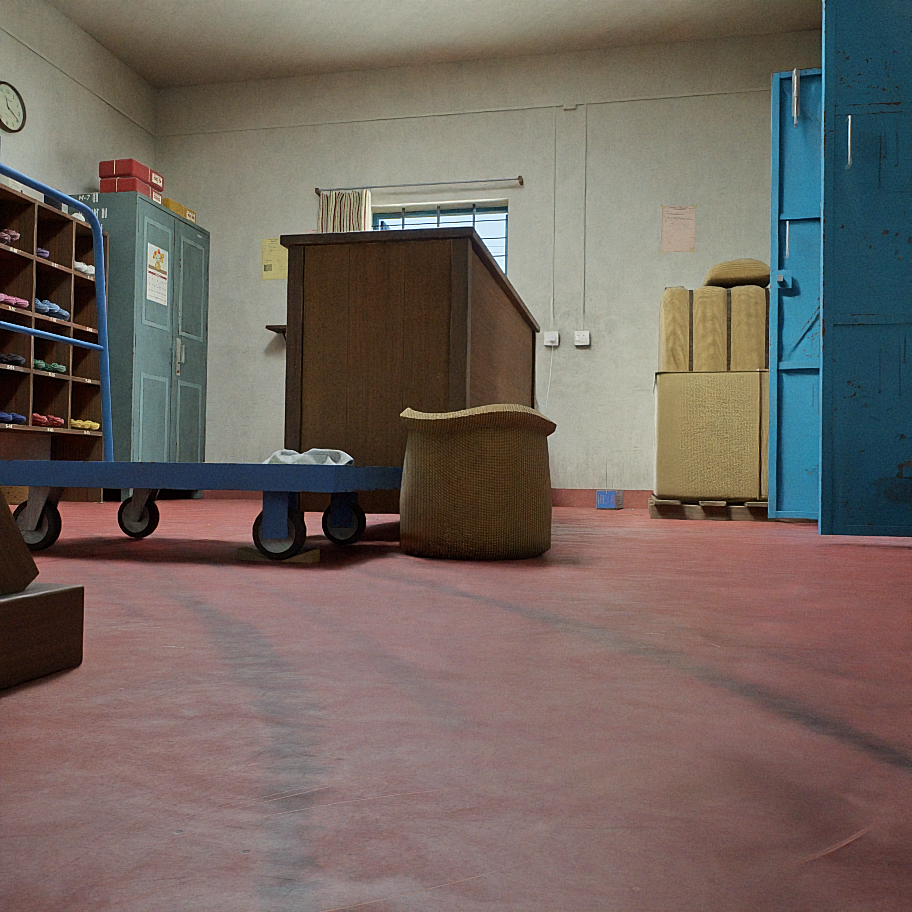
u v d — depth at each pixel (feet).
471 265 8.022
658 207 17.880
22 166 16.085
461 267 7.899
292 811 1.605
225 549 6.976
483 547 6.363
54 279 15.742
